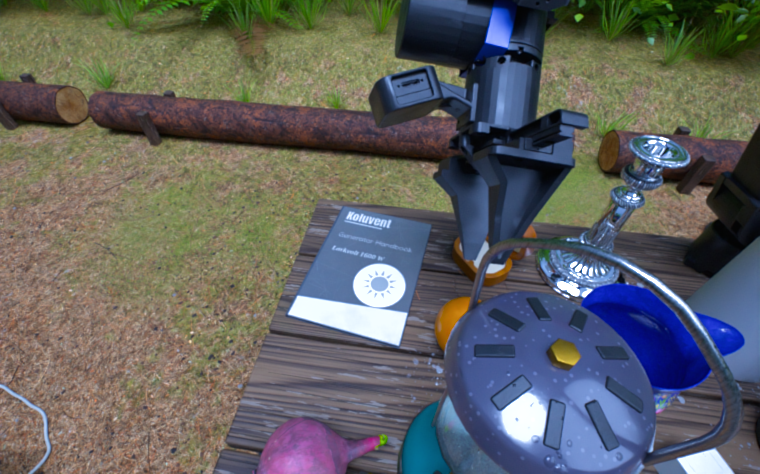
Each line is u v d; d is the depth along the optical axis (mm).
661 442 351
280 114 1649
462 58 285
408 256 501
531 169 262
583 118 211
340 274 480
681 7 2036
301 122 1634
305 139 1670
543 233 540
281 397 378
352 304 448
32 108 1797
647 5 1867
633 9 1998
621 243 527
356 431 357
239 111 1667
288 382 389
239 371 1015
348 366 401
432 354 410
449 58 284
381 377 393
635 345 367
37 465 846
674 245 524
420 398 378
